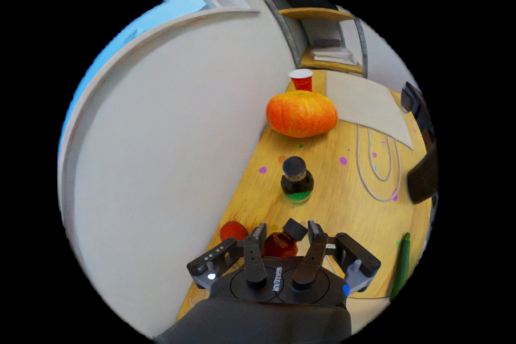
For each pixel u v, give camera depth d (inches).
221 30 4.94
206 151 9.40
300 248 7.68
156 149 6.01
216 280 2.09
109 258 2.63
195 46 4.64
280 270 2.28
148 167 5.82
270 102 9.17
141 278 4.96
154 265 6.56
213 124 9.10
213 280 2.28
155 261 6.70
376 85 7.72
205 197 10.61
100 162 2.84
